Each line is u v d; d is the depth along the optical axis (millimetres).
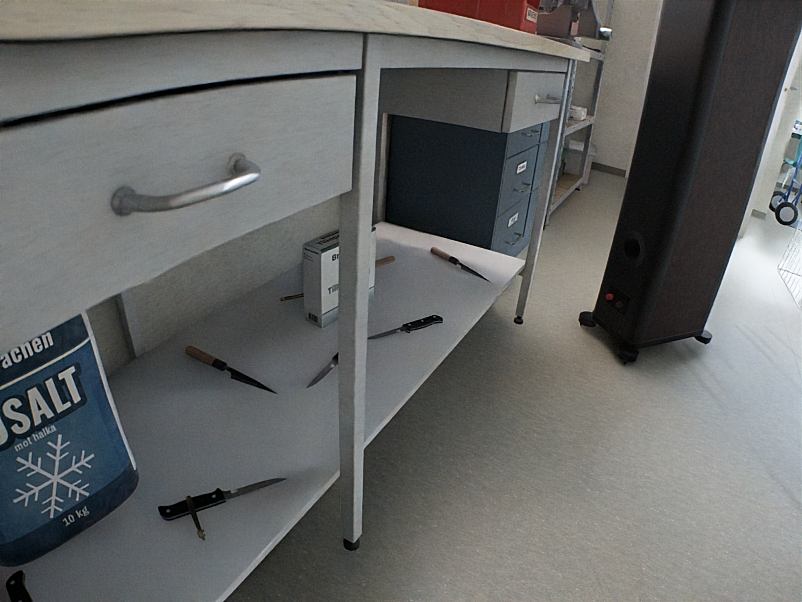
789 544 957
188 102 325
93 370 605
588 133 3148
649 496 1090
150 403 914
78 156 264
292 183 463
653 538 986
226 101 356
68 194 267
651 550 959
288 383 1008
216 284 1256
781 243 2992
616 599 861
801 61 2836
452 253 1626
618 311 1564
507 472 1141
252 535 699
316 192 501
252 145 399
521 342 1619
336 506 1023
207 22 257
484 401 1354
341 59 455
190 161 347
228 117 364
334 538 955
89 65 245
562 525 1016
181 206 308
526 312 1790
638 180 1391
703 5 1029
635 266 1460
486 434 1246
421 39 569
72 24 189
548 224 2636
